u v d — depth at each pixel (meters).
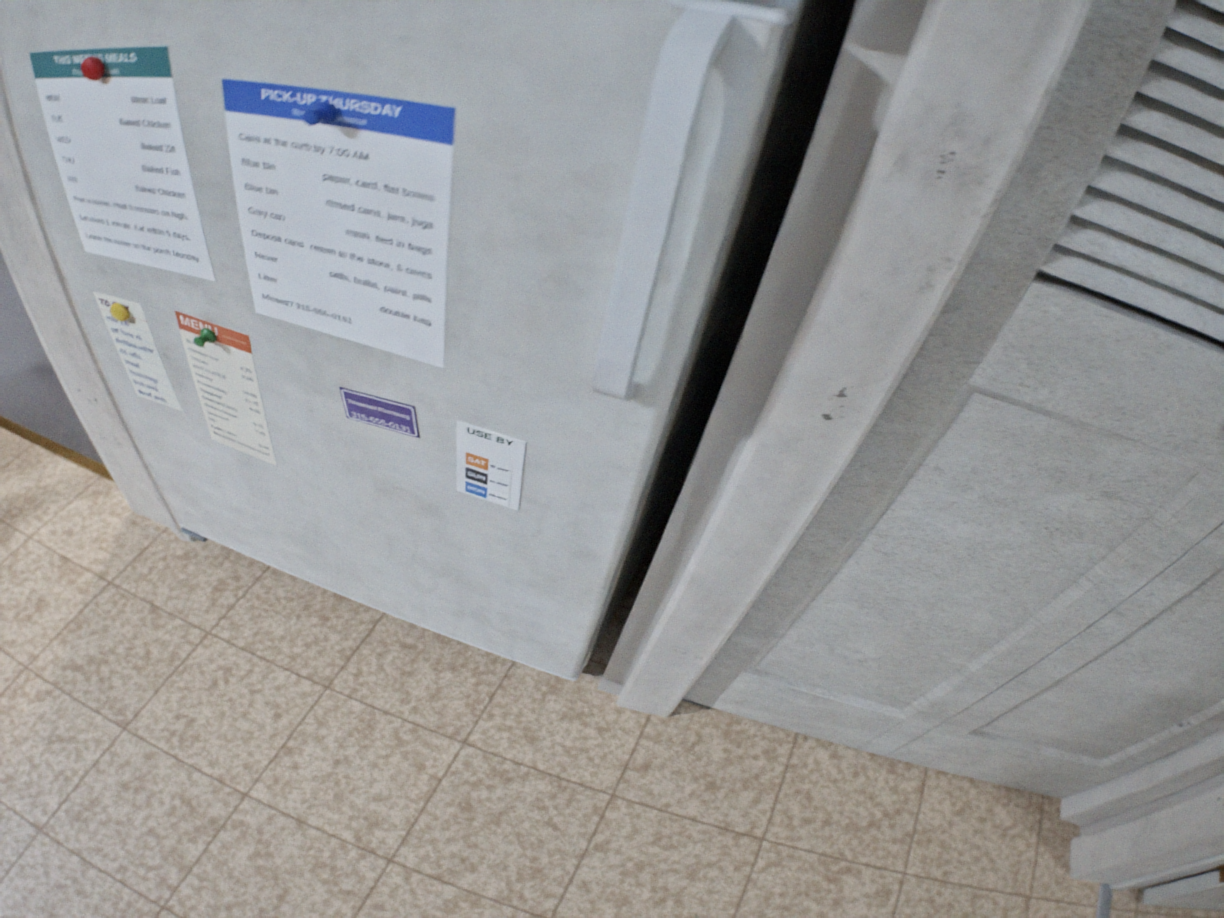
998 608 0.767
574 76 0.415
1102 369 0.507
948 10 0.331
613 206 0.479
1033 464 0.610
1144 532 0.606
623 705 1.167
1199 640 0.683
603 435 0.652
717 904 0.916
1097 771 0.950
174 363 0.819
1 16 0.493
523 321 0.585
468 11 0.399
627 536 0.776
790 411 0.598
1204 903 0.821
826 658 0.961
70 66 0.522
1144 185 0.403
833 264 0.488
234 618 1.208
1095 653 0.749
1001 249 0.474
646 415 0.615
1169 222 0.417
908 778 1.101
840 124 0.427
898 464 0.658
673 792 1.060
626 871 0.950
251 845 0.903
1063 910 0.894
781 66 0.428
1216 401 0.480
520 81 0.428
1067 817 1.022
